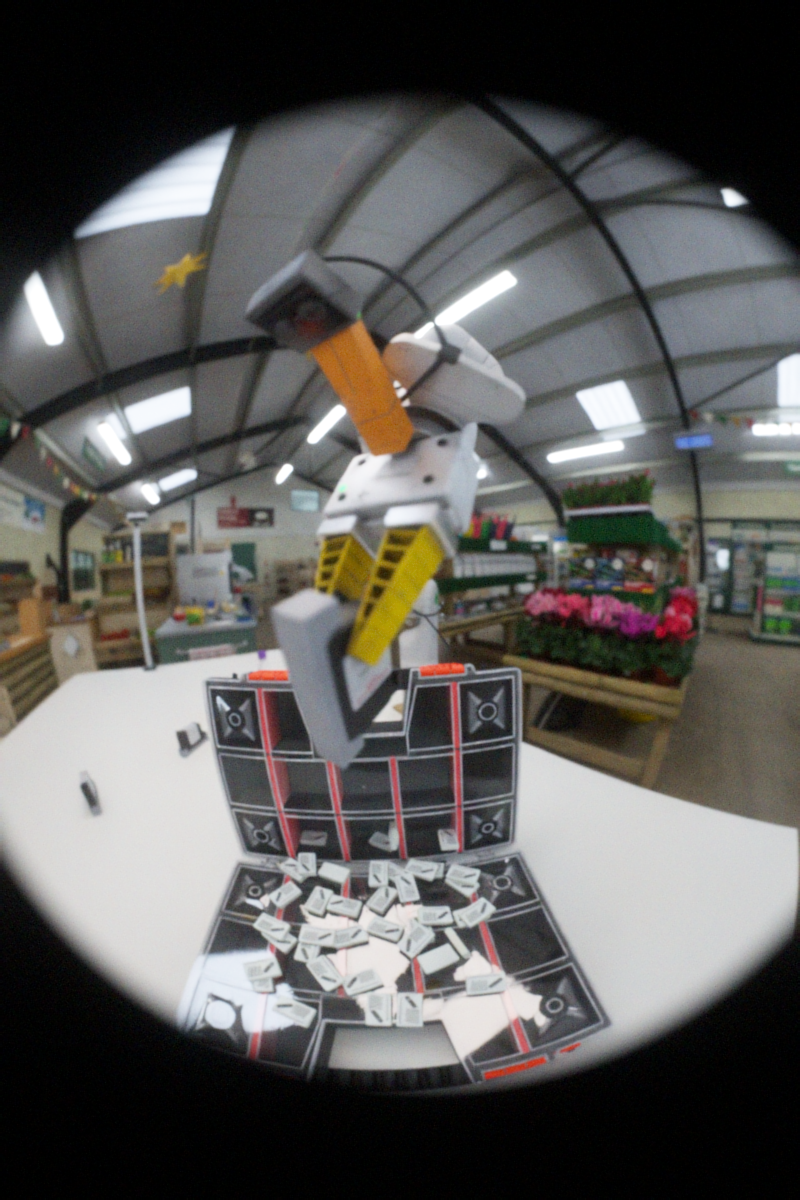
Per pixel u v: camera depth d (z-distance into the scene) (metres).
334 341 0.119
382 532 0.177
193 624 1.543
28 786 0.168
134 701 0.642
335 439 7.852
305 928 0.153
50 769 0.244
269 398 5.478
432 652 0.720
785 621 2.423
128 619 2.200
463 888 0.217
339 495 0.181
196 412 4.349
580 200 1.134
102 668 1.854
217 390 4.045
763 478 3.820
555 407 5.148
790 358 1.346
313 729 0.136
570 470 7.058
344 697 0.135
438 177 1.116
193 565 2.315
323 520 12.242
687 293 1.749
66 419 1.890
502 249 2.287
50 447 1.943
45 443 1.785
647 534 1.324
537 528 9.121
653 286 1.944
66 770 0.270
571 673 1.392
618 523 1.449
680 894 0.158
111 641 1.881
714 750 1.231
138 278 0.992
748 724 1.321
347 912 0.183
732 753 1.130
